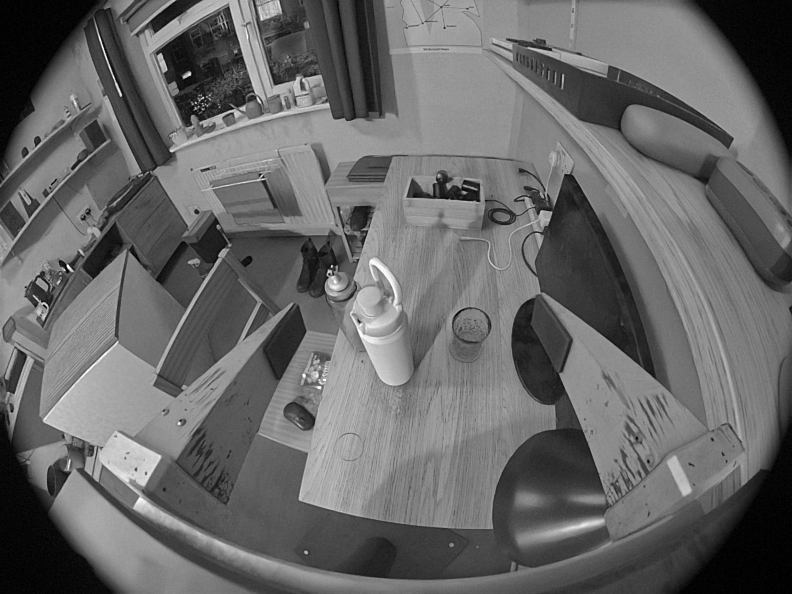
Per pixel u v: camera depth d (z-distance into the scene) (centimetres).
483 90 103.1
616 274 28.4
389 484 41.3
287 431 74.6
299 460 106.6
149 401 83.4
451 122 119.8
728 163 8.0
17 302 60.0
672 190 12.1
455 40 85.7
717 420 5.1
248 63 108.0
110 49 55.4
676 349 26.4
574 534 10.9
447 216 75.3
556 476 14.5
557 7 45.1
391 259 73.1
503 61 43.0
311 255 165.1
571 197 40.7
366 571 48.8
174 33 80.7
